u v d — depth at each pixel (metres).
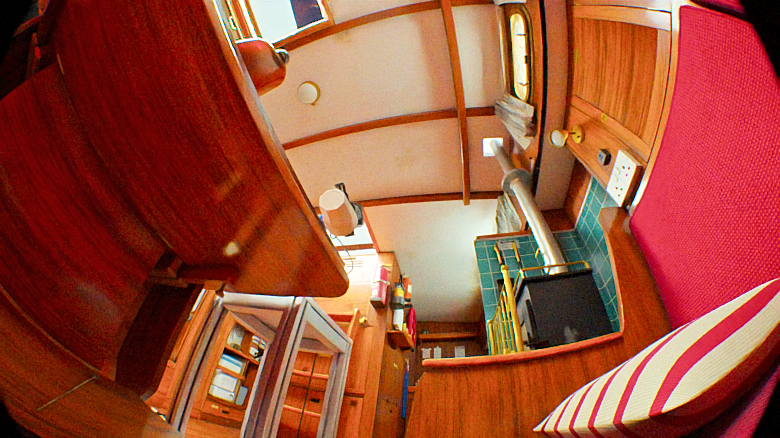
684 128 0.188
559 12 0.484
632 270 0.373
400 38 0.993
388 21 0.934
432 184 1.626
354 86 1.223
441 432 0.301
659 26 0.159
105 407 0.081
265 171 0.243
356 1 0.869
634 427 0.061
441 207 1.756
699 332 0.058
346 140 1.487
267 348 0.691
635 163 0.399
